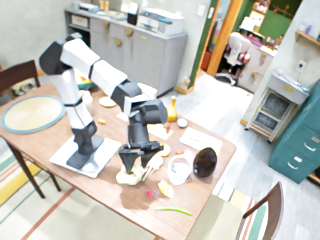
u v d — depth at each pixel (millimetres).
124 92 474
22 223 1126
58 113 807
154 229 680
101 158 743
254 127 2625
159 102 521
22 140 675
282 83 1835
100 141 774
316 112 1656
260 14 2648
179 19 1766
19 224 1114
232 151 1052
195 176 872
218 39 2779
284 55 1846
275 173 2294
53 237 1166
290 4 2390
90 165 710
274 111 2307
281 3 2425
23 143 670
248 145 2423
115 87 465
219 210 1166
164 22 1624
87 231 1273
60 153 691
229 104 2868
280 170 2296
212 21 1961
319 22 1482
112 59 2060
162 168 837
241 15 2643
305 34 1549
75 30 1997
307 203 2198
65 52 391
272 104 2259
